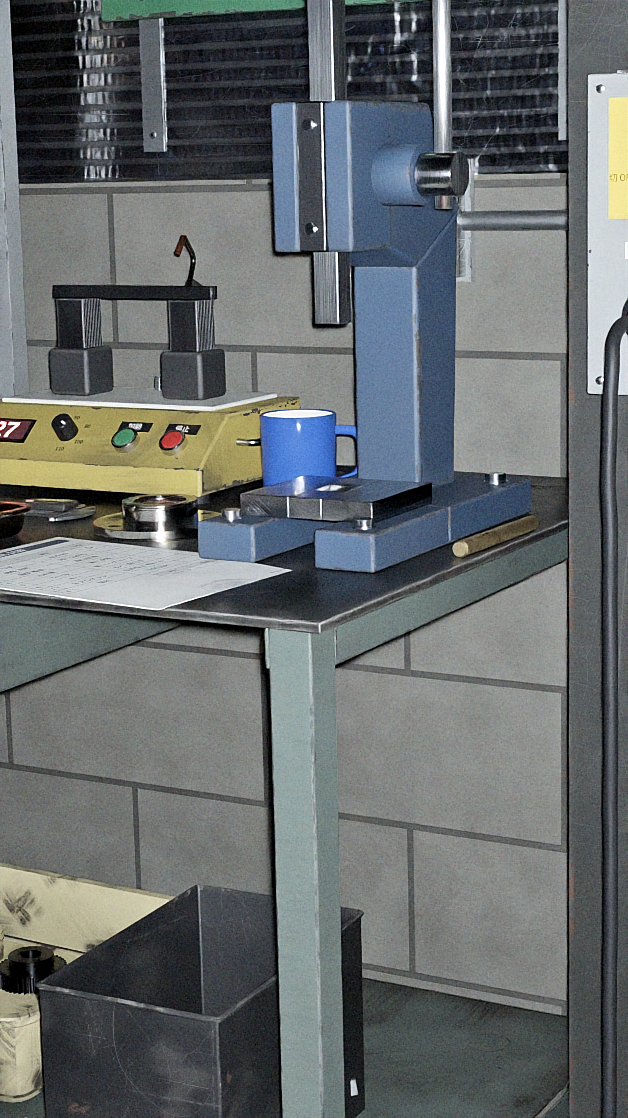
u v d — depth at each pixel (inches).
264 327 100.56
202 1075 76.03
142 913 101.83
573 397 77.42
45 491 92.54
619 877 79.99
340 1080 70.05
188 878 108.71
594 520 77.88
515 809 98.46
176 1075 76.58
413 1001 98.71
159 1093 77.10
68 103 103.84
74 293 94.42
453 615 98.26
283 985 68.96
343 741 102.52
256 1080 78.30
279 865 68.18
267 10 96.70
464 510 78.36
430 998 99.02
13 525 80.94
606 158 71.19
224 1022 75.75
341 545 72.68
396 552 73.61
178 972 88.21
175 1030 76.23
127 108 102.19
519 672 97.08
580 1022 81.95
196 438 87.89
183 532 79.61
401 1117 86.78
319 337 99.16
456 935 101.29
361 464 81.05
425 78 94.10
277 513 75.66
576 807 80.37
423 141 78.02
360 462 81.06
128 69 101.76
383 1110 87.46
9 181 101.73
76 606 69.38
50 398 93.72
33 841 113.47
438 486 81.61
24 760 112.77
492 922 100.17
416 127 77.43
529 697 97.05
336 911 68.91
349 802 102.98
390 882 102.62
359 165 73.41
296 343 99.84
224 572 73.15
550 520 82.06
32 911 105.54
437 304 80.24
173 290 91.77
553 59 90.96
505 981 100.40
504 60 92.09
